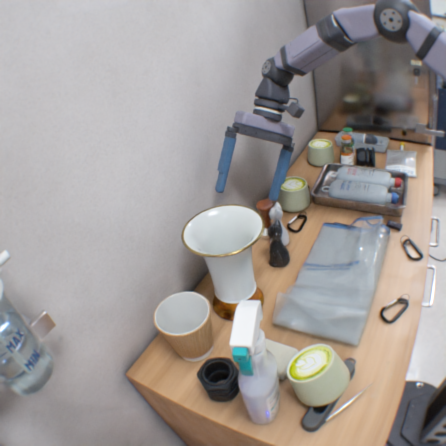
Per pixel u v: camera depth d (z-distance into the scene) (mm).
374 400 483
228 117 811
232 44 769
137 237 616
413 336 567
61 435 484
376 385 506
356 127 1324
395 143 1228
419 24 412
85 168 491
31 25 349
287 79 687
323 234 872
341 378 472
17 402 405
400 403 1079
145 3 512
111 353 592
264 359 417
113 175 543
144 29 528
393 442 947
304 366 502
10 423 388
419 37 426
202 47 675
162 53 580
